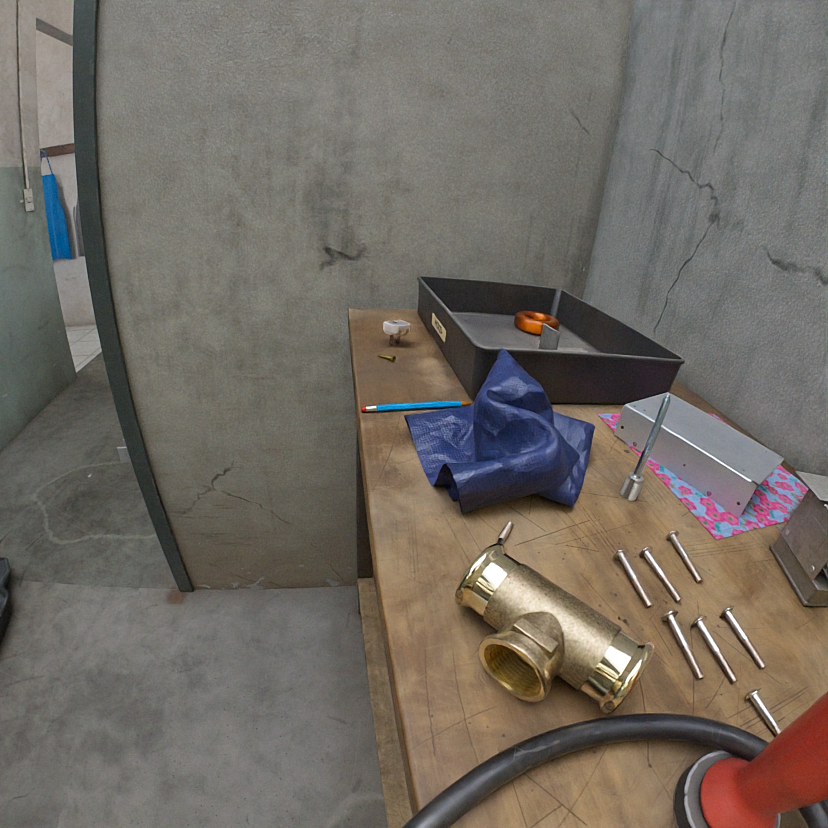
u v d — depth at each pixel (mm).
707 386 573
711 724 154
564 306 792
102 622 962
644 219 679
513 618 200
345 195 707
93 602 1008
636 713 182
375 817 690
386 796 617
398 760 680
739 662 206
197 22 487
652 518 325
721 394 546
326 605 1170
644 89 613
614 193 754
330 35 551
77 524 1249
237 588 1164
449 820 129
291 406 904
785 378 438
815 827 104
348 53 574
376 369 528
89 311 3036
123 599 1046
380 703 782
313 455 979
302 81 585
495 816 139
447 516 309
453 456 372
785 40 331
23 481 1367
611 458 402
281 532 1081
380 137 664
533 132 703
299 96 598
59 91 2077
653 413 411
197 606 1087
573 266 864
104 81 494
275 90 583
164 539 1004
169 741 744
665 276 645
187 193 639
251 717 844
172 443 884
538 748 153
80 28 423
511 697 191
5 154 1274
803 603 241
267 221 701
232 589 1162
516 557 279
